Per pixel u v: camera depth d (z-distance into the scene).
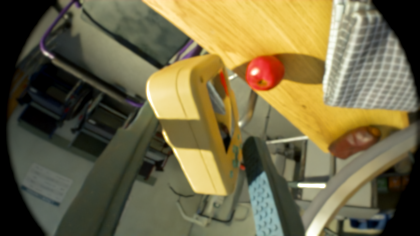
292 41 0.257
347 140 0.371
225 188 0.101
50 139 2.121
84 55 1.768
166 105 0.077
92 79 0.618
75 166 2.373
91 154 2.274
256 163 0.104
